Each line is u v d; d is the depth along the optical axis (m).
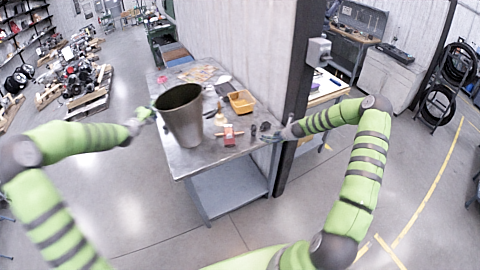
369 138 0.432
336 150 2.208
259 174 1.790
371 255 1.314
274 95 1.218
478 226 1.149
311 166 2.056
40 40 6.140
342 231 0.367
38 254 1.091
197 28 2.160
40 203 0.184
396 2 2.249
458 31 3.268
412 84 2.173
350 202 0.392
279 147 1.271
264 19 1.010
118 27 7.983
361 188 0.389
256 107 1.331
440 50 1.919
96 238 1.402
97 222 1.523
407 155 2.098
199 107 0.957
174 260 1.363
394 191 1.751
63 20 7.319
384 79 2.594
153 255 1.375
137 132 0.600
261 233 1.557
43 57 5.667
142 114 0.680
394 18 2.437
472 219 1.250
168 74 1.716
